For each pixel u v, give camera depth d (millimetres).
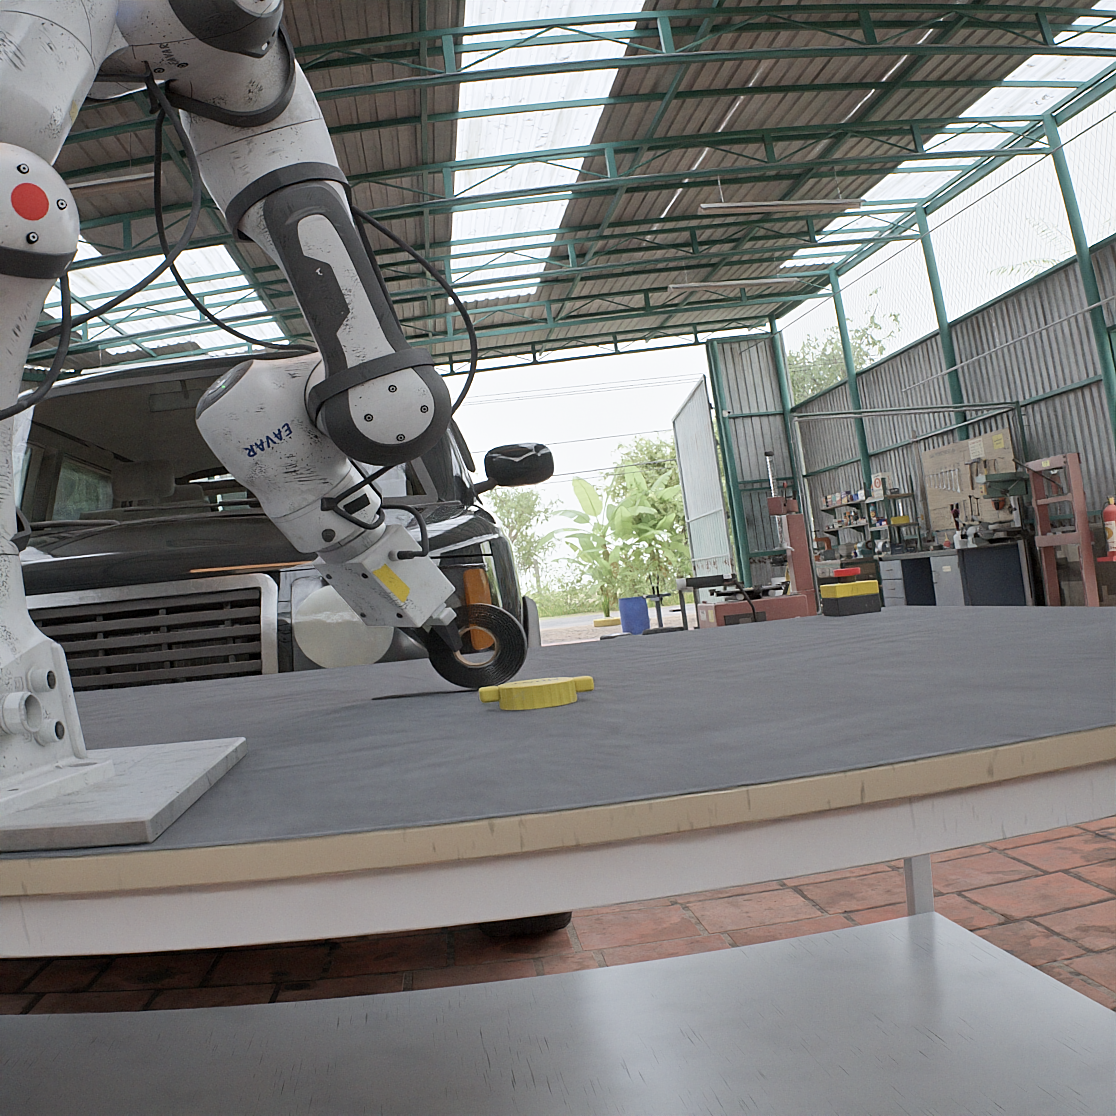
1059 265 8868
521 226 10532
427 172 8261
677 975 1637
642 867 475
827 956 1639
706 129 8427
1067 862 2594
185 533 2132
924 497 12132
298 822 482
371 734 795
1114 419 8308
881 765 482
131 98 6054
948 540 11198
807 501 16637
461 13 5857
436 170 8119
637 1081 1264
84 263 7900
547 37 6324
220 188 850
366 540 990
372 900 460
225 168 837
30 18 603
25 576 1871
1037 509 9045
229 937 451
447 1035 1470
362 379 852
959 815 495
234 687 1465
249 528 2176
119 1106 1239
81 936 442
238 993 2268
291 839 448
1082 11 6214
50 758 566
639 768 544
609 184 8151
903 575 11167
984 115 8647
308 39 5860
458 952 2482
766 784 474
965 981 1448
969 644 997
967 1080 1138
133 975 2410
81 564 1900
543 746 654
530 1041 1426
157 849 441
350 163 8067
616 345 16337
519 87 7096
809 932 2366
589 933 2544
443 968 2378
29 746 546
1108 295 8372
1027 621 1180
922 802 493
